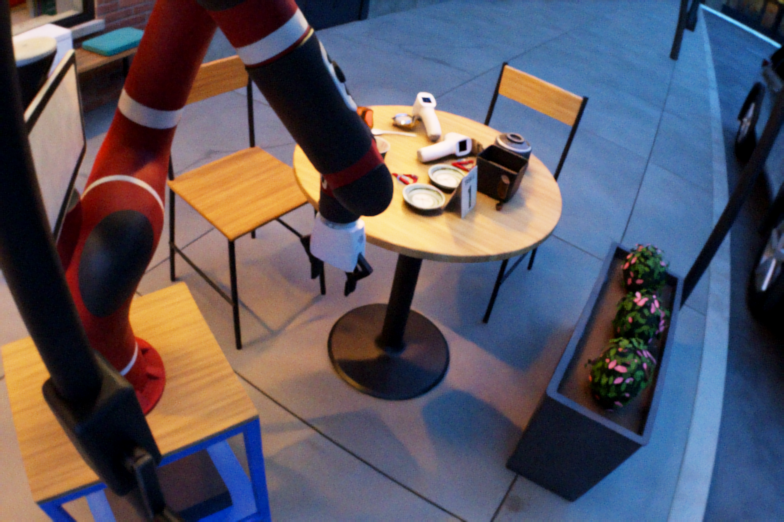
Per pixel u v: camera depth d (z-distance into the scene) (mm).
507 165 1283
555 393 1222
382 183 724
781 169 2671
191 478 1068
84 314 613
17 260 216
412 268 1506
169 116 709
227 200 1543
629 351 1213
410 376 1689
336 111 614
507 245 1115
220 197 1549
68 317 262
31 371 787
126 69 2811
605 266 1657
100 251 592
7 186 192
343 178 689
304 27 549
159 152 737
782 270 2137
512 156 1264
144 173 687
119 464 333
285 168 1724
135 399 327
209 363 899
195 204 1505
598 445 1217
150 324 938
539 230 1179
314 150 646
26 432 694
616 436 1166
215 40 3423
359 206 740
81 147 635
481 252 1082
